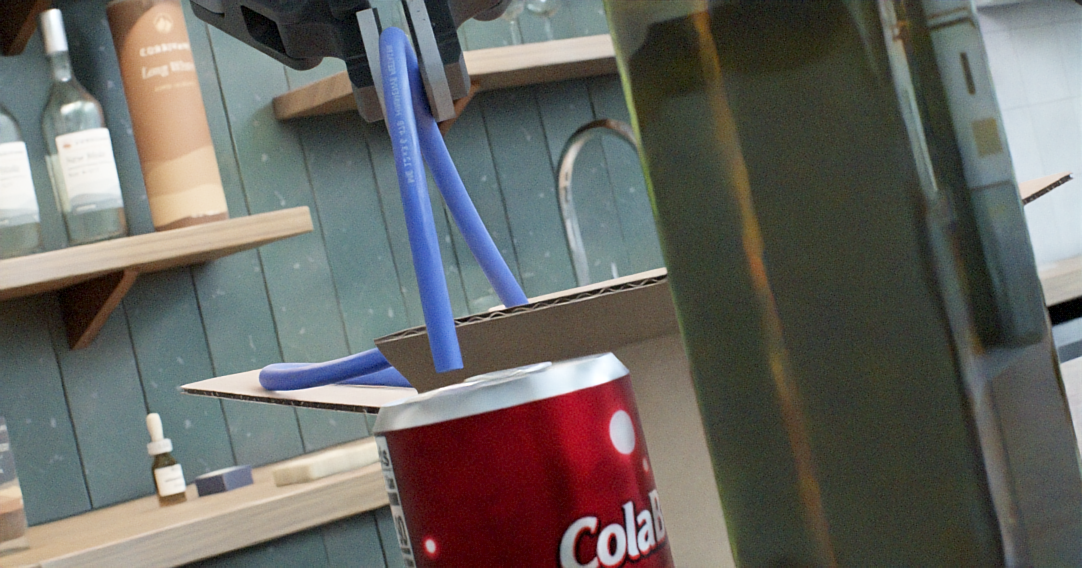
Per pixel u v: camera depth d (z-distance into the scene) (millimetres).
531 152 3334
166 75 2748
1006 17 4219
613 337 694
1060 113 4288
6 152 2578
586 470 547
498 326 652
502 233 3270
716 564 705
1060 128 4279
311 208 3046
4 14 2747
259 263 2974
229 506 2239
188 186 2746
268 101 3026
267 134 3016
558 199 3227
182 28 2778
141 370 2825
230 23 719
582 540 545
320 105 2964
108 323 2804
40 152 2776
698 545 705
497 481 543
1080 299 3604
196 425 2867
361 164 3116
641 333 697
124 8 2748
